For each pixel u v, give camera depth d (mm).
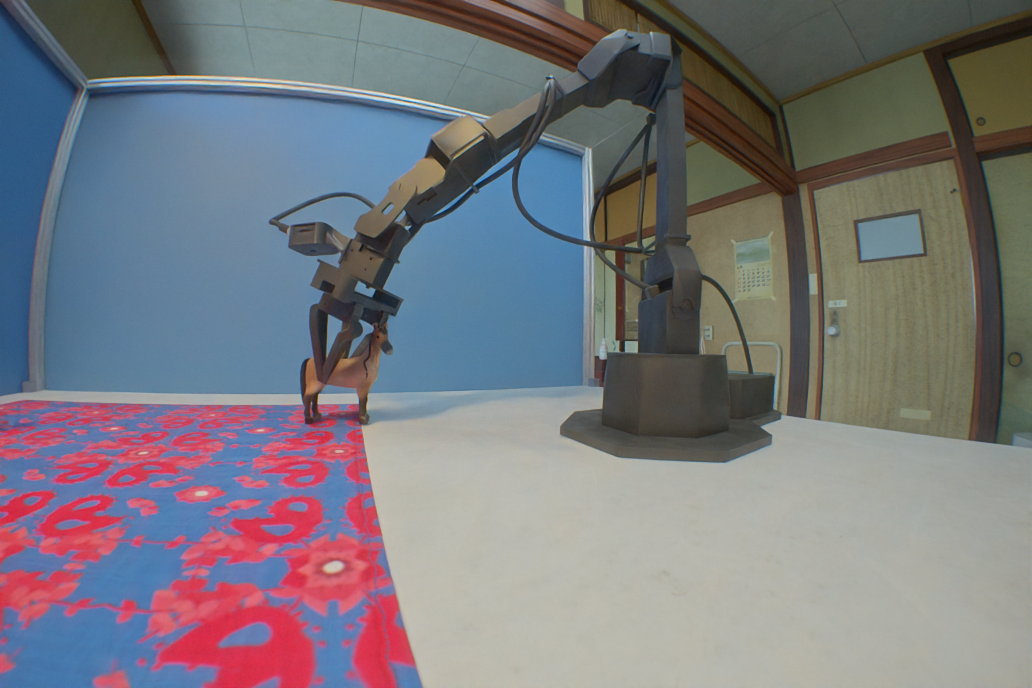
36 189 264
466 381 672
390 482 206
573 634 88
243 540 117
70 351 343
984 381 843
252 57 1323
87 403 287
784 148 1636
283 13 1099
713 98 1252
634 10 1085
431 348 641
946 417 998
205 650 59
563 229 765
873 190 1270
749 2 1023
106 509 105
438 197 350
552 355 757
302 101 510
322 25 1234
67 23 431
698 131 1290
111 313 381
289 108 501
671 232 328
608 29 962
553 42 870
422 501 182
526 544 143
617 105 1992
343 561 117
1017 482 106
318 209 541
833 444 257
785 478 197
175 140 411
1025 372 697
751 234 1964
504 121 328
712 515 160
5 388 238
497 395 615
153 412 301
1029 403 673
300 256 532
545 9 815
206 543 107
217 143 449
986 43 567
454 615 96
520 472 235
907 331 1182
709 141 1329
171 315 434
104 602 57
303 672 63
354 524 147
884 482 162
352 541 132
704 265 2306
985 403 833
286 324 526
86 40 553
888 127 1126
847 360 1464
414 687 65
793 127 1608
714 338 2246
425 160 333
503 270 702
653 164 2662
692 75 1243
